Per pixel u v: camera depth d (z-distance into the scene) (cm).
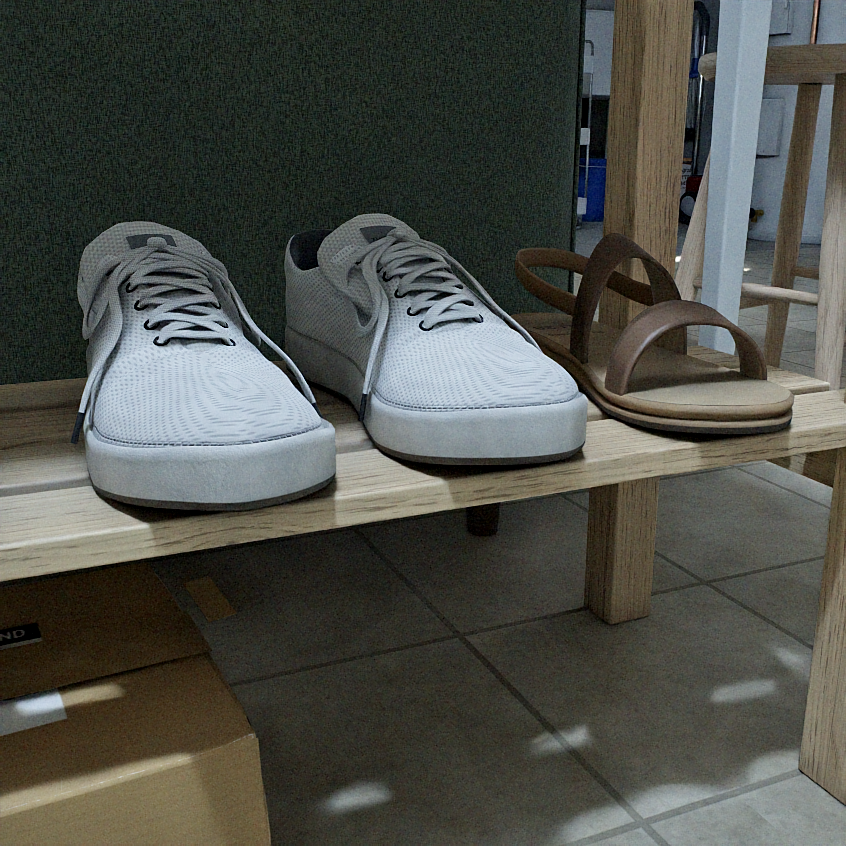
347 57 70.2
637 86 65.1
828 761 55.9
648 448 44.3
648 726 62.5
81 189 65.4
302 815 54.2
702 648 72.1
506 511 98.3
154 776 39.7
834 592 54.1
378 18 70.3
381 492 39.1
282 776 57.5
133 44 64.5
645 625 75.5
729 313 110.1
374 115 72.0
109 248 46.0
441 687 66.8
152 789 39.8
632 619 76.2
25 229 64.6
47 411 49.8
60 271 66.0
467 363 40.8
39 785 38.5
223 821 41.7
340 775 57.6
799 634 74.2
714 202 107.7
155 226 47.1
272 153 69.9
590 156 479.6
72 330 67.1
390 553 88.3
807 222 345.3
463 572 84.5
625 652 71.5
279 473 34.1
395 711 64.0
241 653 71.1
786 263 143.8
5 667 46.7
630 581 75.0
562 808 54.8
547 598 79.8
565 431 39.0
